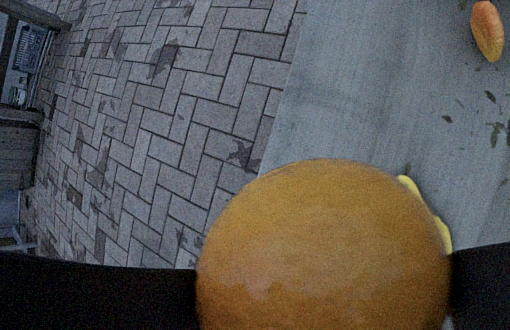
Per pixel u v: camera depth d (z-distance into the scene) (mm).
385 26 192
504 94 152
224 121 1218
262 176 65
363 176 54
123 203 1491
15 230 2158
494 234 154
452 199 171
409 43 184
